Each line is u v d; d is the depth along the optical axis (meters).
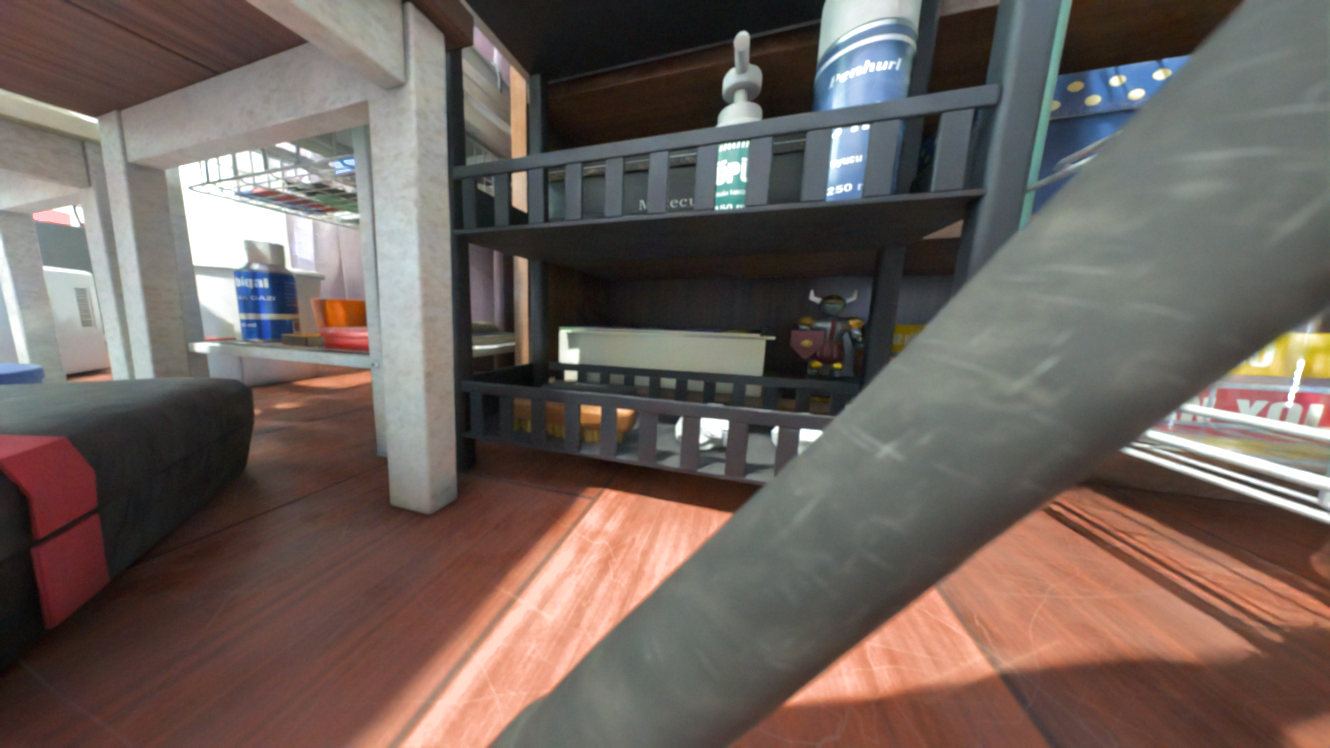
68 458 0.126
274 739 0.097
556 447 0.234
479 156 0.520
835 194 0.199
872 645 0.129
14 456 0.112
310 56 0.198
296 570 0.160
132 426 0.157
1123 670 0.121
